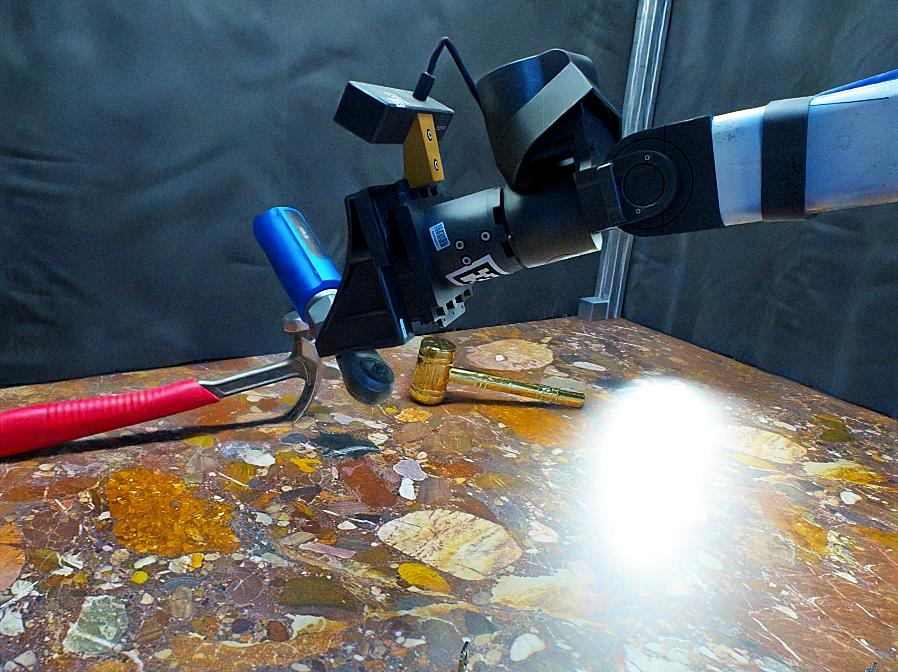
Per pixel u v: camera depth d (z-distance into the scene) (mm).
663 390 986
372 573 551
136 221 854
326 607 510
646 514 667
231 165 899
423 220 454
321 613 503
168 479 659
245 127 891
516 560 582
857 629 533
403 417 832
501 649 483
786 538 646
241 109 883
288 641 475
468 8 1019
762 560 610
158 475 664
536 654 481
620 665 478
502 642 490
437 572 558
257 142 901
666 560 598
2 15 724
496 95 420
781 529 660
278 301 984
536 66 411
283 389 883
